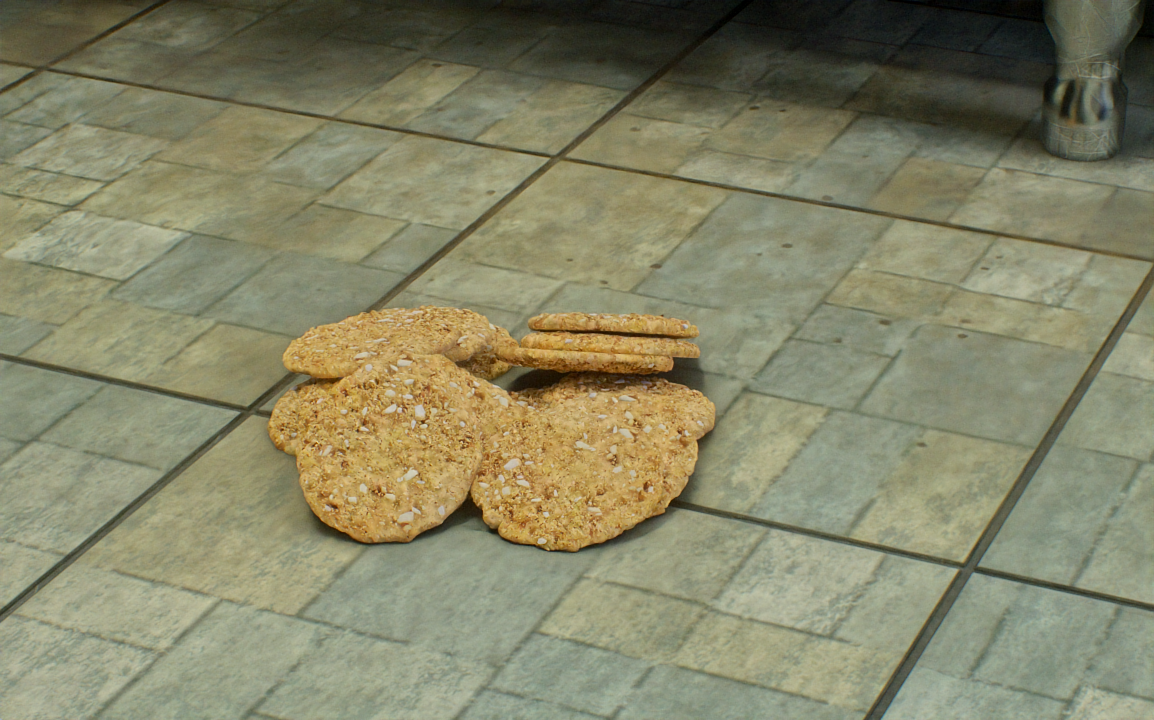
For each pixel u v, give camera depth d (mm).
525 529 1137
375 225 1435
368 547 1137
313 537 1144
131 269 1384
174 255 1399
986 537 1151
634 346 1230
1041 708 1033
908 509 1169
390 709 1029
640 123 1568
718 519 1160
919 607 1097
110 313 1337
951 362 1295
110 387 1266
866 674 1053
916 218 1450
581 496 1147
